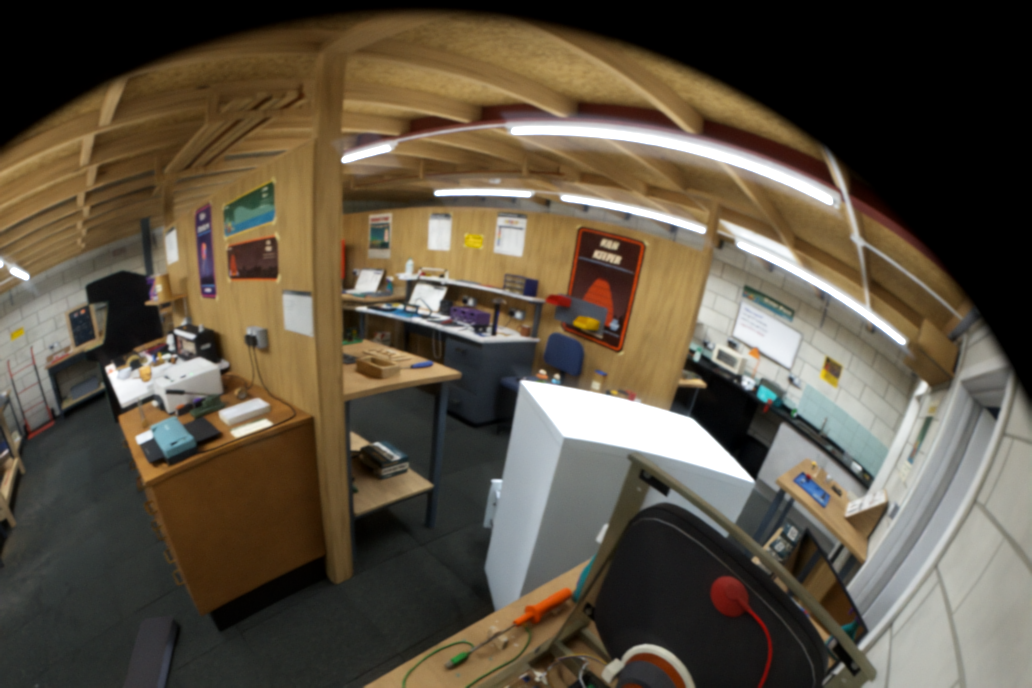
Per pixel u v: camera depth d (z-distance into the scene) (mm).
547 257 2054
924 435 734
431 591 2099
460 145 1140
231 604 1856
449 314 2925
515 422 1512
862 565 1271
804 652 464
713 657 522
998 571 172
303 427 1421
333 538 1871
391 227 2733
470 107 633
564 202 2540
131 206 1451
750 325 2416
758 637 492
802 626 470
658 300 1731
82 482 2772
